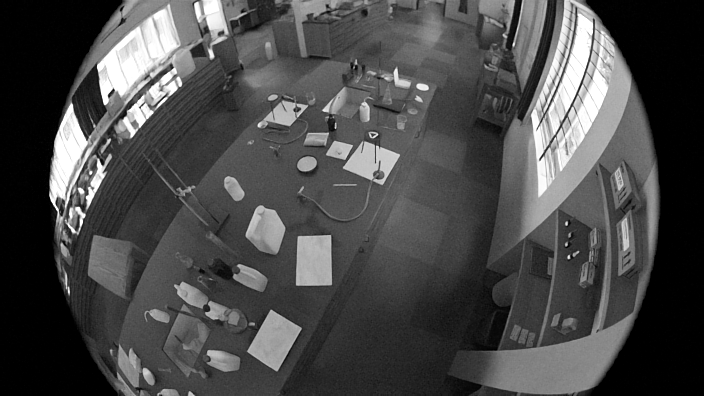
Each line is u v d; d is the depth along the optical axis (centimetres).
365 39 499.2
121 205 241.2
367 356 182.1
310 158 175.6
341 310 203.8
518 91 252.8
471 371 129.6
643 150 37.2
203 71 308.0
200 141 331.4
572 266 95.0
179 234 148.0
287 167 175.0
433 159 291.6
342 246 142.7
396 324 196.6
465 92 373.7
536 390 53.3
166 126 287.9
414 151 257.4
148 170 281.6
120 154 217.0
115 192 224.0
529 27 213.3
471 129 321.4
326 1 400.8
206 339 110.5
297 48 440.4
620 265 44.3
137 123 243.0
